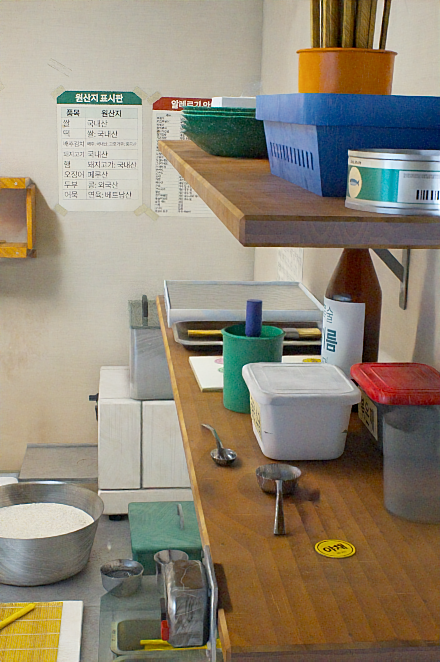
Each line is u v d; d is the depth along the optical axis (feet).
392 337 4.162
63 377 8.432
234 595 2.295
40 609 6.129
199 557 6.765
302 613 2.221
